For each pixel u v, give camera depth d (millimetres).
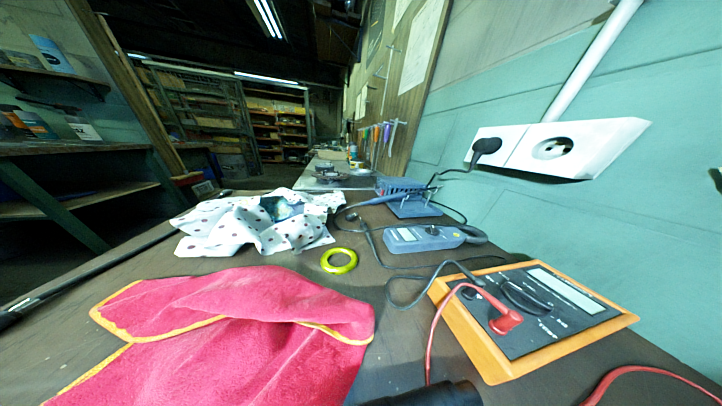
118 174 1201
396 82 701
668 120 155
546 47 238
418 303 181
